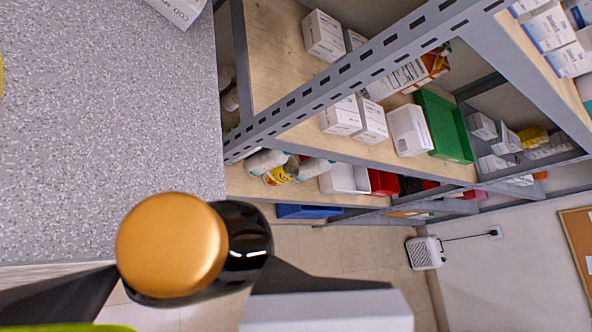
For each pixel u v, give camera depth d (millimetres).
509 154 1864
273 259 139
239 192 1078
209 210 109
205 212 108
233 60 1085
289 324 76
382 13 971
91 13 494
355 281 97
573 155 1197
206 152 558
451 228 2583
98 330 56
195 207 109
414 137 962
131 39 525
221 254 112
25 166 389
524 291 2219
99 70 478
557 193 2134
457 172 1276
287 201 1227
